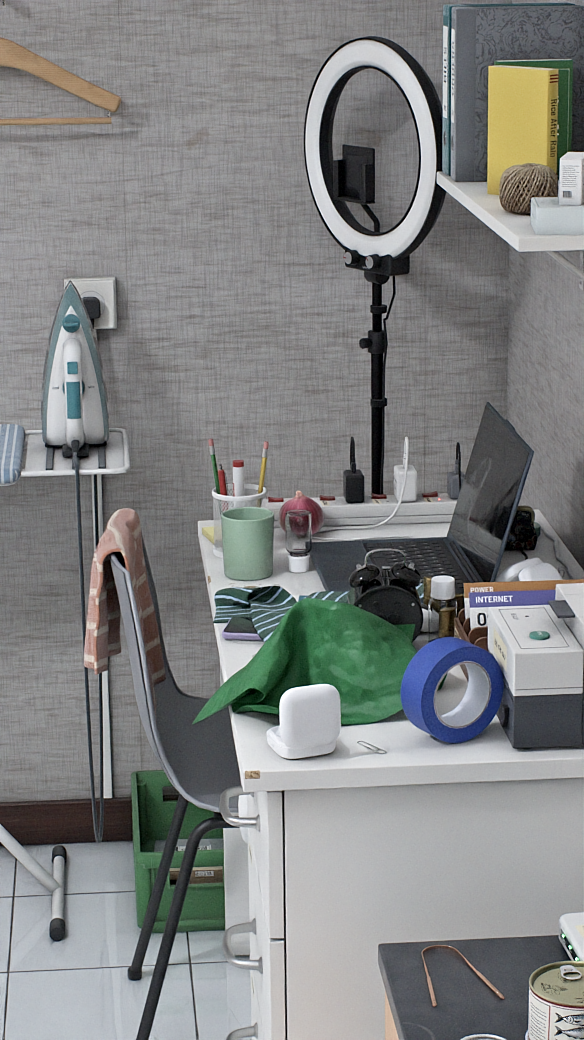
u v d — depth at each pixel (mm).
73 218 4077
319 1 4017
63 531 4221
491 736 2761
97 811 4350
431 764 2677
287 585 3367
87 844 4360
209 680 4318
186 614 4281
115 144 4050
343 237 3932
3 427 4039
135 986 3794
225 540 3391
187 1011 3708
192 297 4131
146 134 4050
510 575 3241
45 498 4202
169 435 4192
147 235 4096
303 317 4157
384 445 4230
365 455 4232
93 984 3803
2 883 4194
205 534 3621
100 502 4200
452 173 3458
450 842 2717
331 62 3882
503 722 2724
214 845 4269
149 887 3956
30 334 4123
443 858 2721
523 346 4046
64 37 3996
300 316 4156
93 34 3999
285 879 2712
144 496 4217
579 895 2748
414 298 4165
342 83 3891
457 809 2707
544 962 2630
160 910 3973
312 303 4152
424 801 2701
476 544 3359
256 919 2969
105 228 4086
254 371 4174
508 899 2742
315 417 4206
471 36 3381
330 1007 2758
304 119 4067
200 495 4225
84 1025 3666
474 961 2634
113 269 4106
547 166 3098
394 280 3893
